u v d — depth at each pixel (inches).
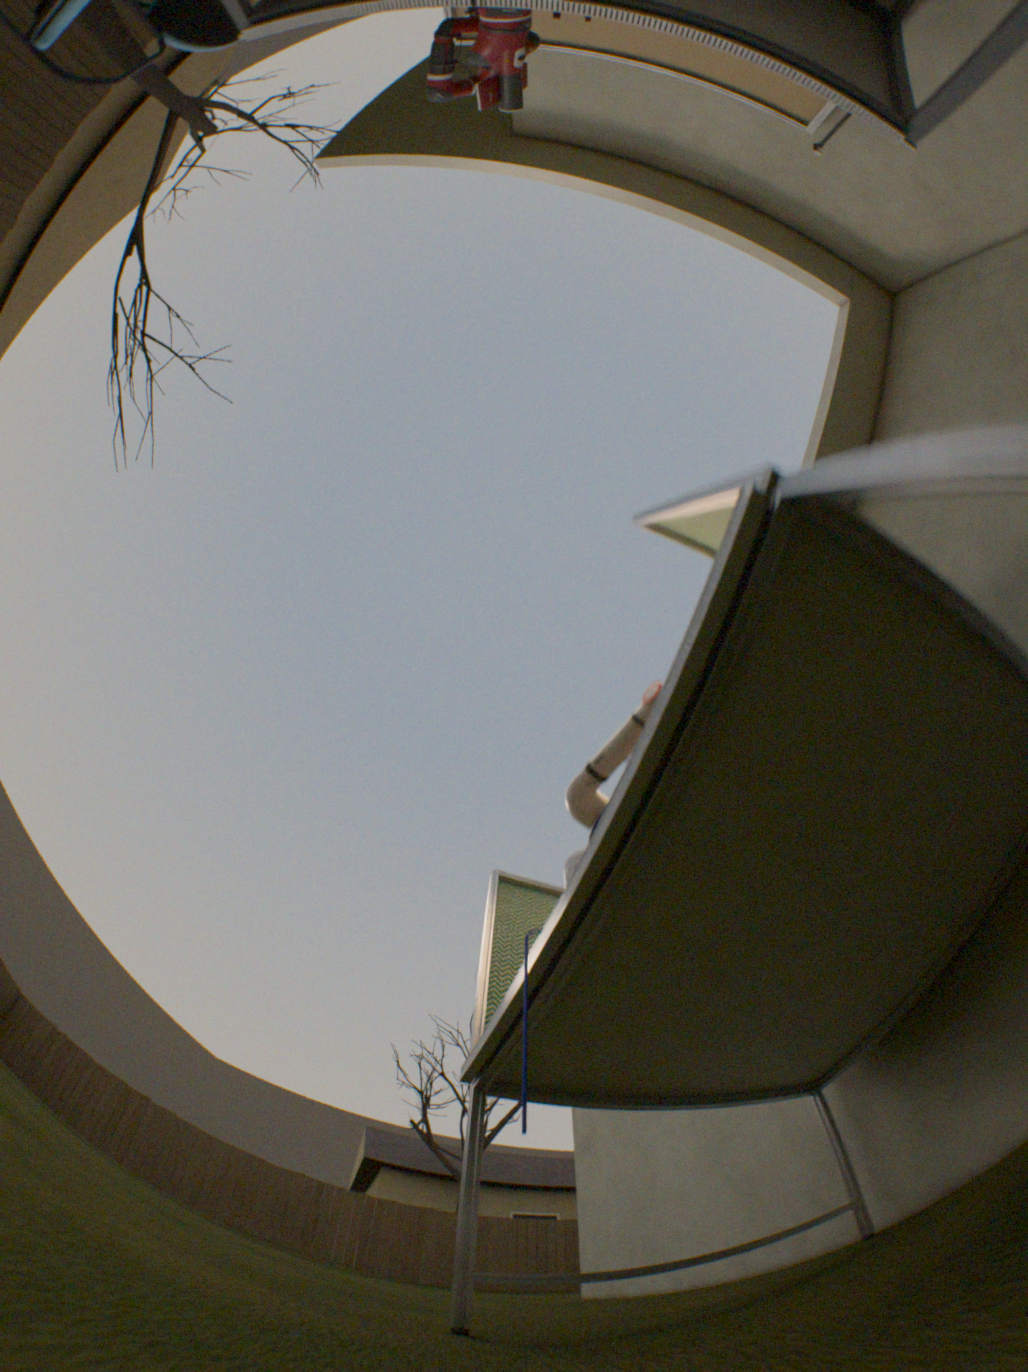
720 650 24.47
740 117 34.70
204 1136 122.01
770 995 34.26
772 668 26.07
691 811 28.58
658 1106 37.93
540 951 30.52
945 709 26.80
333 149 59.75
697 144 50.03
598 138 57.70
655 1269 15.26
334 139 58.07
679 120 43.09
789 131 32.54
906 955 34.19
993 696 26.54
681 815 28.65
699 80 25.47
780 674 26.17
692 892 30.40
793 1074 39.89
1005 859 31.54
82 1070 104.55
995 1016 23.71
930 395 61.44
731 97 28.83
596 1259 47.24
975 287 38.08
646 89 34.66
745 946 32.16
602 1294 32.95
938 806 29.06
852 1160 27.26
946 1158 13.68
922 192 26.96
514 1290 80.65
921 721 27.03
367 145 60.42
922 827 29.55
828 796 28.46
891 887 31.16
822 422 83.14
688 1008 34.24
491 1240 120.28
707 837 29.14
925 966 35.26
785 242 69.09
